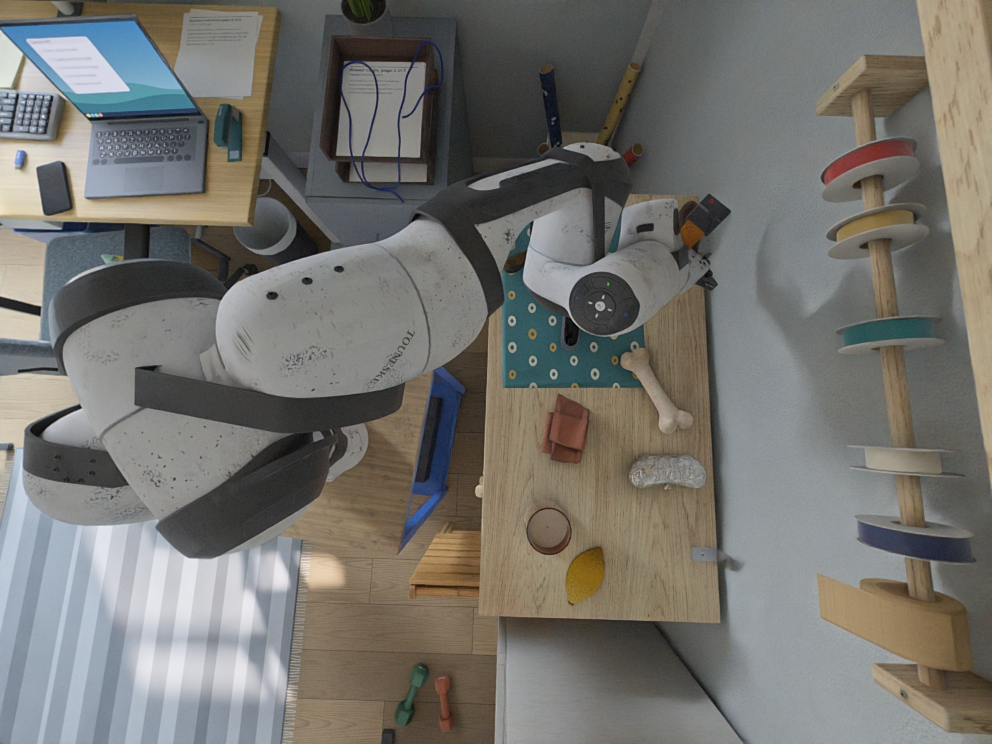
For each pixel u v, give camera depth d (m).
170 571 1.543
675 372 0.763
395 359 0.250
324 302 0.217
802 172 0.554
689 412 0.751
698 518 0.722
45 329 1.213
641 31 1.157
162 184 0.982
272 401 0.217
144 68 0.902
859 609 0.348
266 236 1.656
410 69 0.975
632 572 0.707
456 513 1.584
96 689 1.480
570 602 0.694
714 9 0.813
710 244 0.765
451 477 1.605
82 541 1.559
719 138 0.778
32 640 1.505
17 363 0.918
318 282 0.221
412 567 1.552
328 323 0.216
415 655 1.504
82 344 0.222
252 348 0.203
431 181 1.020
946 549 0.306
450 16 1.130
